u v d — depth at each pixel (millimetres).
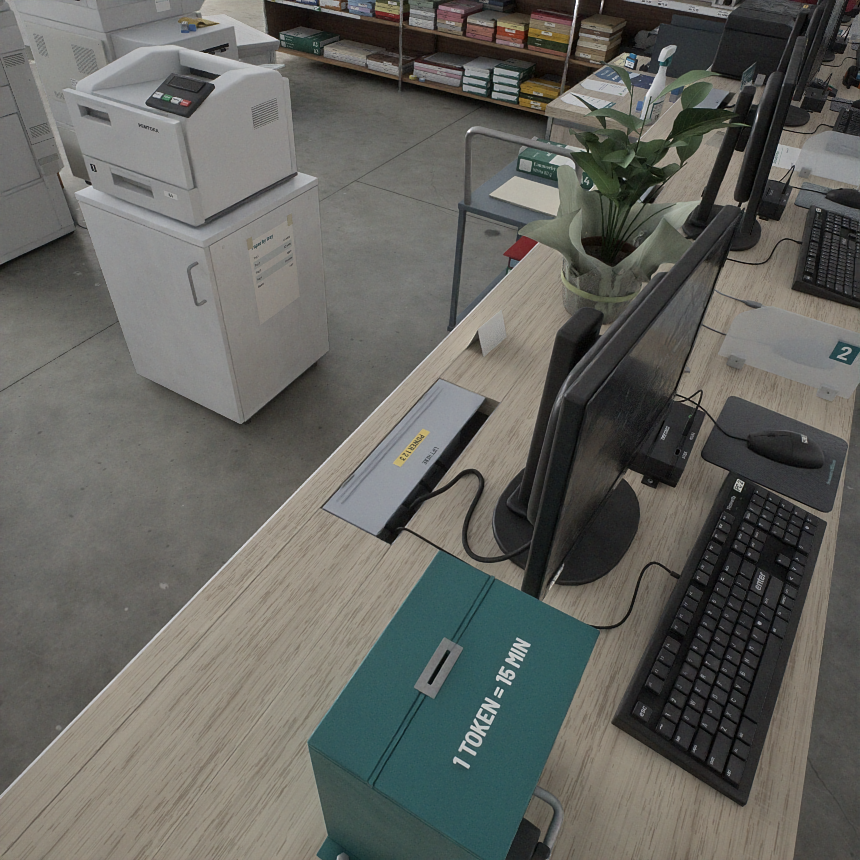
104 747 664
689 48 2928
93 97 1708
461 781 430
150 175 1765
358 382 2546
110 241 1999
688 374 1170
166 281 1975
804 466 1004
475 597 532
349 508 907
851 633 1865
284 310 2230
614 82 2920
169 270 1933
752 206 1332
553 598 821
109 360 2559
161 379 2364
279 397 2458
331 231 3415
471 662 491
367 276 3113
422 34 5336
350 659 748
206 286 1888
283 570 828
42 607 1783
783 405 1122
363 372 2592
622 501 926
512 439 1024
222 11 6703
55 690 1623
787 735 712
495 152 4328
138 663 730
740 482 950
